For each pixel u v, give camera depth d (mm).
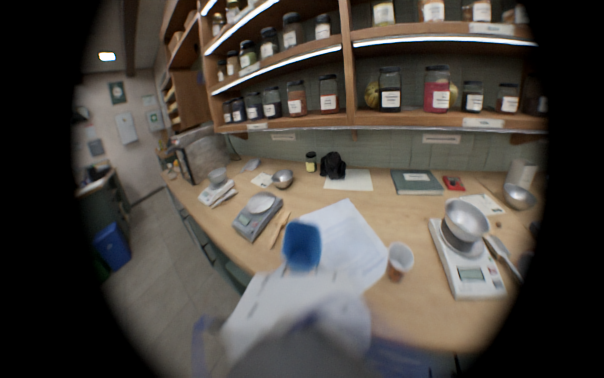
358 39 339
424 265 235
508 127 199
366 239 345
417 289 201
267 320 83
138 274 797
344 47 359
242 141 1093
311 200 539
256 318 83
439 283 191
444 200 375
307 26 622
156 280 813
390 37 303
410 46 370
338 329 79
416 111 387
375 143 648
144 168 2128
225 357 499
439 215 334
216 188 601
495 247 179
